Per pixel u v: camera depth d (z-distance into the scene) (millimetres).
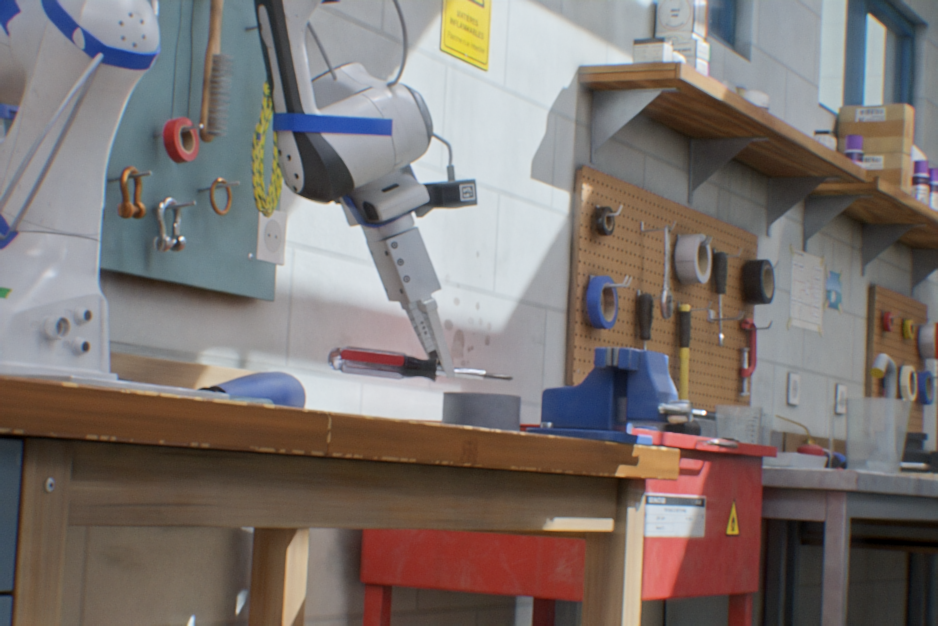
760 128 4787
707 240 4866
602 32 4483
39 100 1990
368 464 2276
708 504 3665
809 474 4013
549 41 4236
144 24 1984
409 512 2363
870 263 6405
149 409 1803
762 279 5224
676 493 3522
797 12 5710
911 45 6980
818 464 4301
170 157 2909
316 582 3434
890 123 5961
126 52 1966
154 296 3010
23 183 2000
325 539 3459
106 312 2022
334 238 3470
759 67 5427
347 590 3527
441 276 3822
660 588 3461
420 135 2322
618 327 4532
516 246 4110
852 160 5828
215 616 3166
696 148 4980
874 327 6376
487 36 3971
